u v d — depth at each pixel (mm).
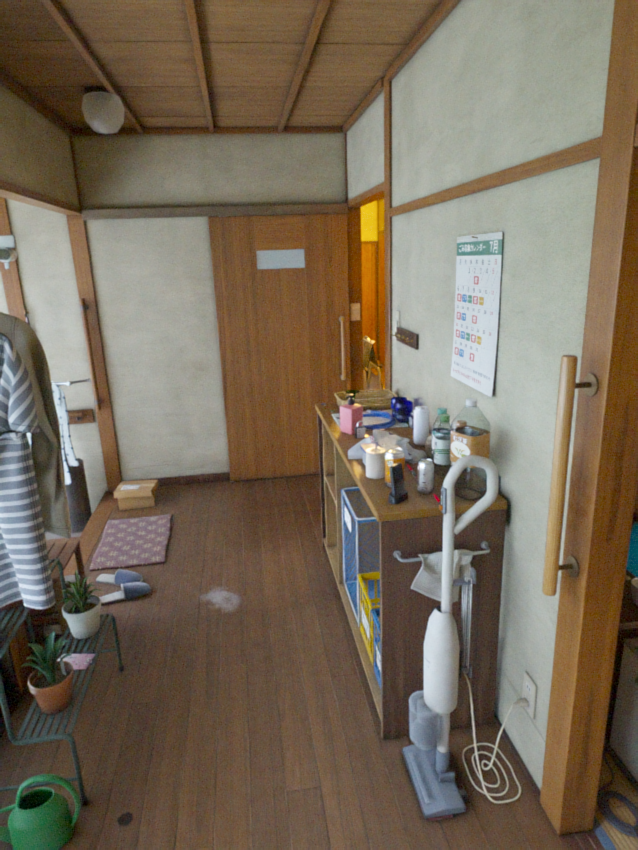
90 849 1746
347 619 2808
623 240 1249
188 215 4013
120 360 4289
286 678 2428
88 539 3734
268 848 1729
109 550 3560
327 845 1731
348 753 2051
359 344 4503
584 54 1354
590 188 1370
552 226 1545
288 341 4367
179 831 1791
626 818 1779
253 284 4214
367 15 2212
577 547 1512
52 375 4248
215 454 4596
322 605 2929
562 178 1482
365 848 1718
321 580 3157
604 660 1569
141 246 4093
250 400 4450
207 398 4462
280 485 4510
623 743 1927
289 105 3327
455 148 2158
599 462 1394
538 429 1701
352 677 2419
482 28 1865
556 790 1724
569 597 1570
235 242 4116
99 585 3190
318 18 2137
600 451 1386
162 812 1855
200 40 2398
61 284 4085
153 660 2569
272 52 2562
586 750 1652
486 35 1841
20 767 2043
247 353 4347
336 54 2617
